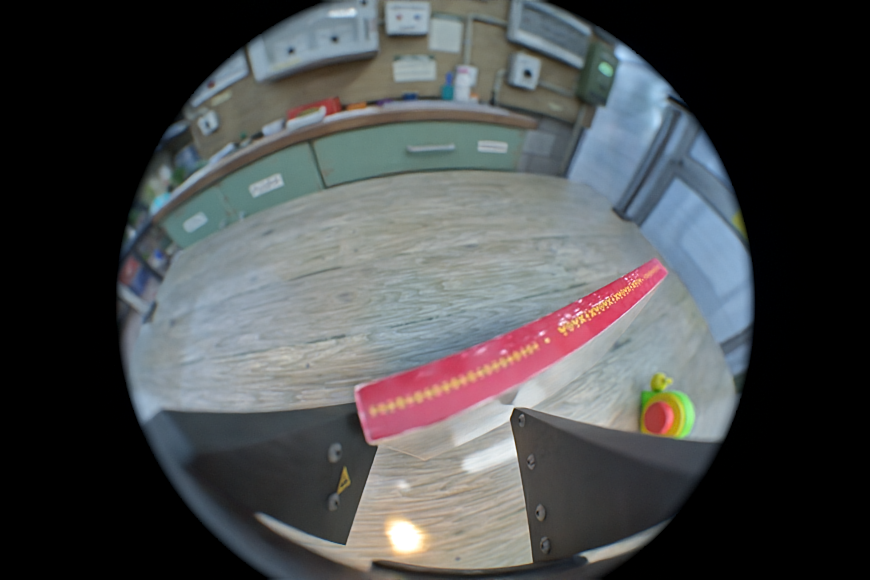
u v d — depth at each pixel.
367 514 0.113
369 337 0.209
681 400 0.102
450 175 0.442
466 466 0.143
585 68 0.490
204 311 0.213
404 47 0.454
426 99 0.764
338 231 0.310
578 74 0.557
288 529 0.088
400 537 0.102
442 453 0.149
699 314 0.237
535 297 0.244
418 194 0.379
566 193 0.448
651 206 0.731
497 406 0.071
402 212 0.339
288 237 0.307
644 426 0.137
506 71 0.588
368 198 0.372
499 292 0.246
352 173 0.561
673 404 0.108
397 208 0.347
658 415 0.117
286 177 0.480
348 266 0.265
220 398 0.149
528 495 0.053
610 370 0.187
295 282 0.249
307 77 0.445
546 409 0.169
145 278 1.135
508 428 0.161
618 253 0.316
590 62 0.435
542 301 0.241
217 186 0.370
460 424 0.069
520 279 0.260
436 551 0.095
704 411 0.124
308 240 0.299
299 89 0.477
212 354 0.177
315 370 0.185
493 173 0.469
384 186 0.402
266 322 0.212
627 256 0.315
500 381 0.055
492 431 0.160
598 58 0.384
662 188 0.612
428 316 0.225
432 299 0.238
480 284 0.252
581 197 0.449
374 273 0.258
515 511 0.115
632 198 0.367
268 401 0.160
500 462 0.143
